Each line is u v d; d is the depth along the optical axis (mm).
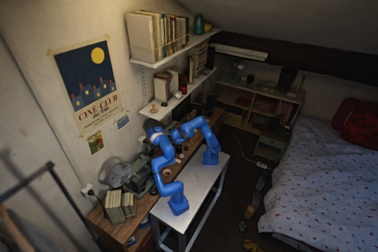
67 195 918
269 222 1909
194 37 1758
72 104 1096
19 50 809
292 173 2223
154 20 1160
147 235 1734
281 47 2084
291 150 2543
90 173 1395
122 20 1203
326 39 1645
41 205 1137
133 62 1338
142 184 1545
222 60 3096
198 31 1806
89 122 1239
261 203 2377
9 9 741
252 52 2191
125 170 1333
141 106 1657
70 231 1413
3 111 830
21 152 947
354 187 2088
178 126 2097
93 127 1280
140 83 1547
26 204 1056
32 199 1076
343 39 1536
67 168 1210
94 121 1271
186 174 1763
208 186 1673
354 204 1962
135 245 1641
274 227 1863
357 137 2526
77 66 1048
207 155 1817
